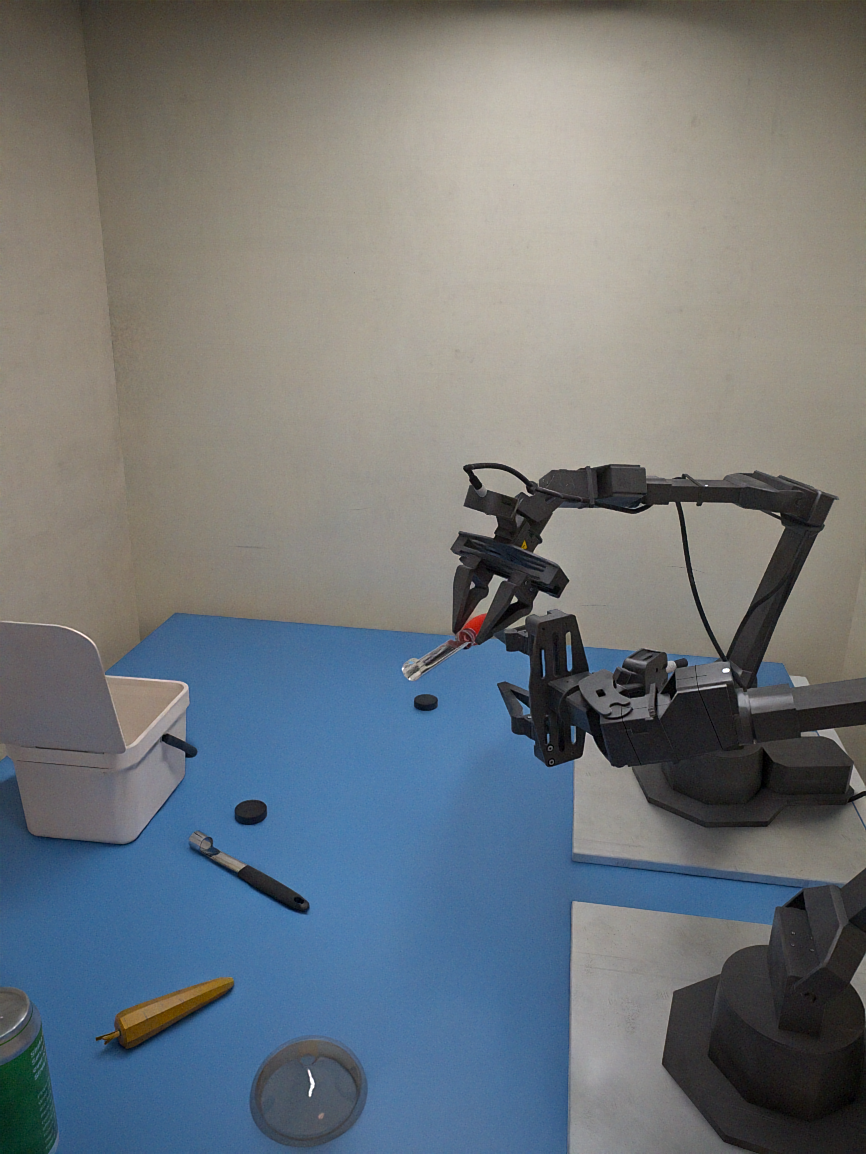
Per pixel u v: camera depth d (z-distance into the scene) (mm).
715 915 1037
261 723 1439
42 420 1598
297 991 914
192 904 1032
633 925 997
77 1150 745
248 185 1654
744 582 1725
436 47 1524
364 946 976
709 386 1621
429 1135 766
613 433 1679
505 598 995
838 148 1465
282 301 1712
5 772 1285
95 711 1027
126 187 1697
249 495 1856
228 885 1065
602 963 941
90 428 1751
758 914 1041
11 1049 669
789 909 821
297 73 1577
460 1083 816
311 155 1617
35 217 1532
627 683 845
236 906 1031
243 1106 788
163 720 1161
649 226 1554
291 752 1357
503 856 1131
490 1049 852
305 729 1425
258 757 1341
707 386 1621
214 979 906
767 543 1693
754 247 1534
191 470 1861
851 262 1515
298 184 1638
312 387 1756
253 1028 868
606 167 1536
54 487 1650
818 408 1599
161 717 1155
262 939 982
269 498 1850
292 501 1842
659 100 1489
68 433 1680
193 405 1814
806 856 1123
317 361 1738
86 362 1719
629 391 1649
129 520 1926
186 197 1682
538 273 1612
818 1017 751
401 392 1727
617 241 1571
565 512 1745
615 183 1541
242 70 1592
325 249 1666
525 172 1562
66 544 1704
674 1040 838
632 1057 830
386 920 1016
